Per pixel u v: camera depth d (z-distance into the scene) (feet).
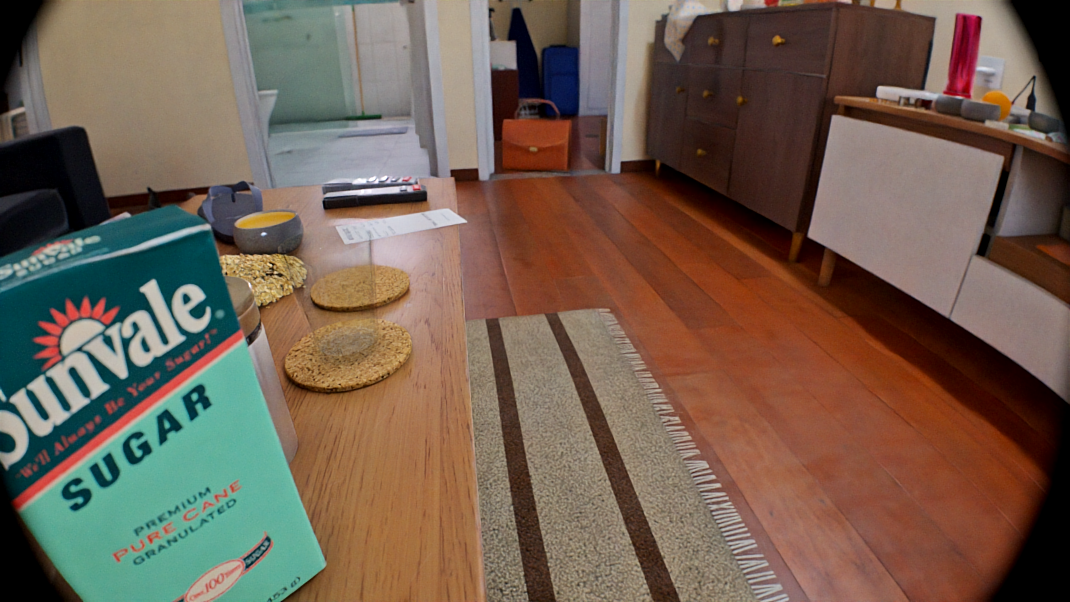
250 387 0.567
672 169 9.256
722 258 5.376
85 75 6.968
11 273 0.371
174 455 0.501
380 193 2.545
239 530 0.585
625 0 7.823
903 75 4.350
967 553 2.020
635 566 2.145
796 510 2.388
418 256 1.903
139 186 7.906
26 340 0.370
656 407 3.163
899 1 4.281
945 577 1.932
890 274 3.683
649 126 8.454
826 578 2.031
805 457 2.714
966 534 2.120
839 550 2.154
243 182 2.439
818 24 4.215
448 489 0.884
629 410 3.117
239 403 0.558
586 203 7.382
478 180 8.799
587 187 8.236
